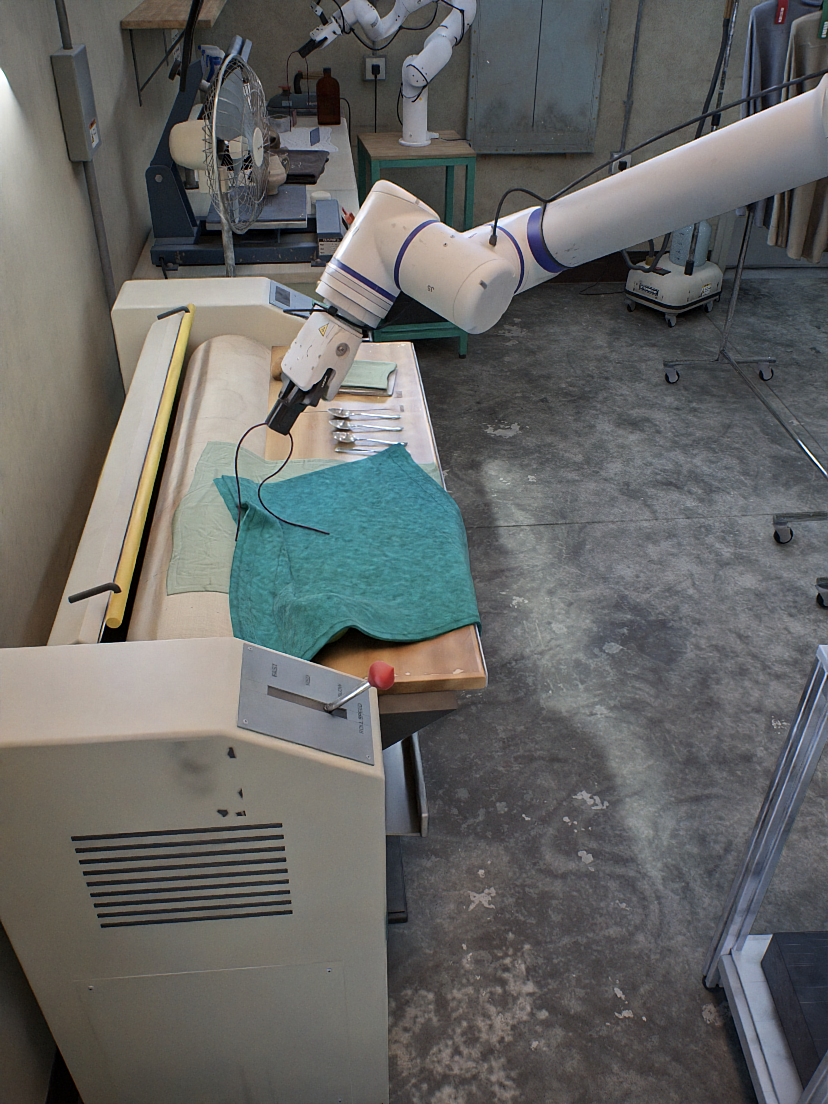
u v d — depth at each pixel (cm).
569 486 328.8
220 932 121.1
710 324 445.3
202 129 193.8
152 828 107.6
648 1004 180.1
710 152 101.1
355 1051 143.2
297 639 120.9
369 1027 139.2
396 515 148.3
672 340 429.8
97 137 198.4
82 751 99.2
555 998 181.0
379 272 121.5
